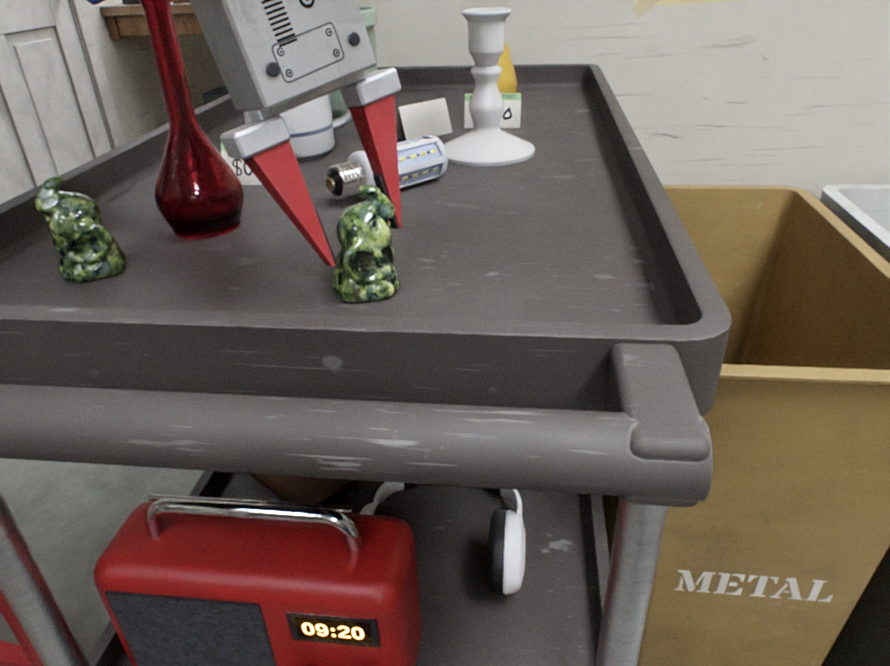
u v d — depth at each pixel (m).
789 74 0.886
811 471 0.596
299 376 0.301
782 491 0.614
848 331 0.749
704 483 0.217
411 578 0.501
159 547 0.493
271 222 0.479
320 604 0.462
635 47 0.892
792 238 0.918
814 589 0.681
